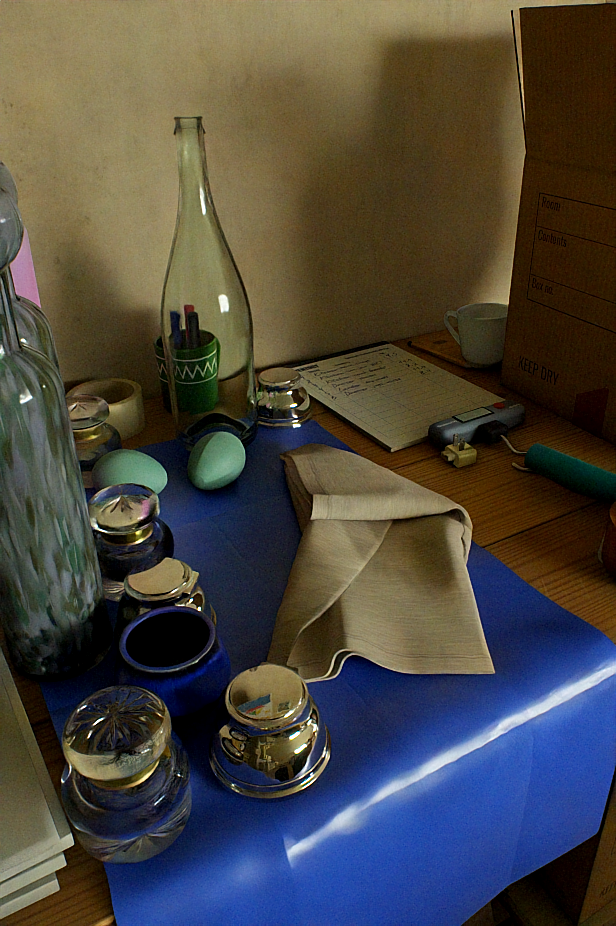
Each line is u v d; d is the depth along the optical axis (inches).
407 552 28.62
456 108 45.40
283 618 24.88
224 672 22.12
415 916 22.77
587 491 31.24
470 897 24.57
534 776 23.62
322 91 40.84
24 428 19.71
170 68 36.58
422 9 41.71
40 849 17.58
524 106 35.65
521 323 40.17
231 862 18.65
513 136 48.34
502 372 42.54
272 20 38.00
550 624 25.54
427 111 44.52
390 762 20.91
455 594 26.26
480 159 47.82
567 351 37.70
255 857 18.86
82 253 38.17
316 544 28.36
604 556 28.23
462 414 37.27
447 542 28.19
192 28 36.32
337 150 42.71
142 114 36.83
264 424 38.73
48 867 17.86
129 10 34.69
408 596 26.45
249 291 43.68
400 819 20.71
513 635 25.13
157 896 17.89
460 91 45.05
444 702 22.58
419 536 29.27
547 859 26.68
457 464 35.00
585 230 34.92
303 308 45.95
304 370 44.71
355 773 20.66
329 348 48.15
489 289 52.80
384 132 43.70
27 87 33.96
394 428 38.02
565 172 35.10
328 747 21.19
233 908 18.52
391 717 22.15
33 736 20.44
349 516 29.74
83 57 34.56
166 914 17.84
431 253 49.00
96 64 34.94
